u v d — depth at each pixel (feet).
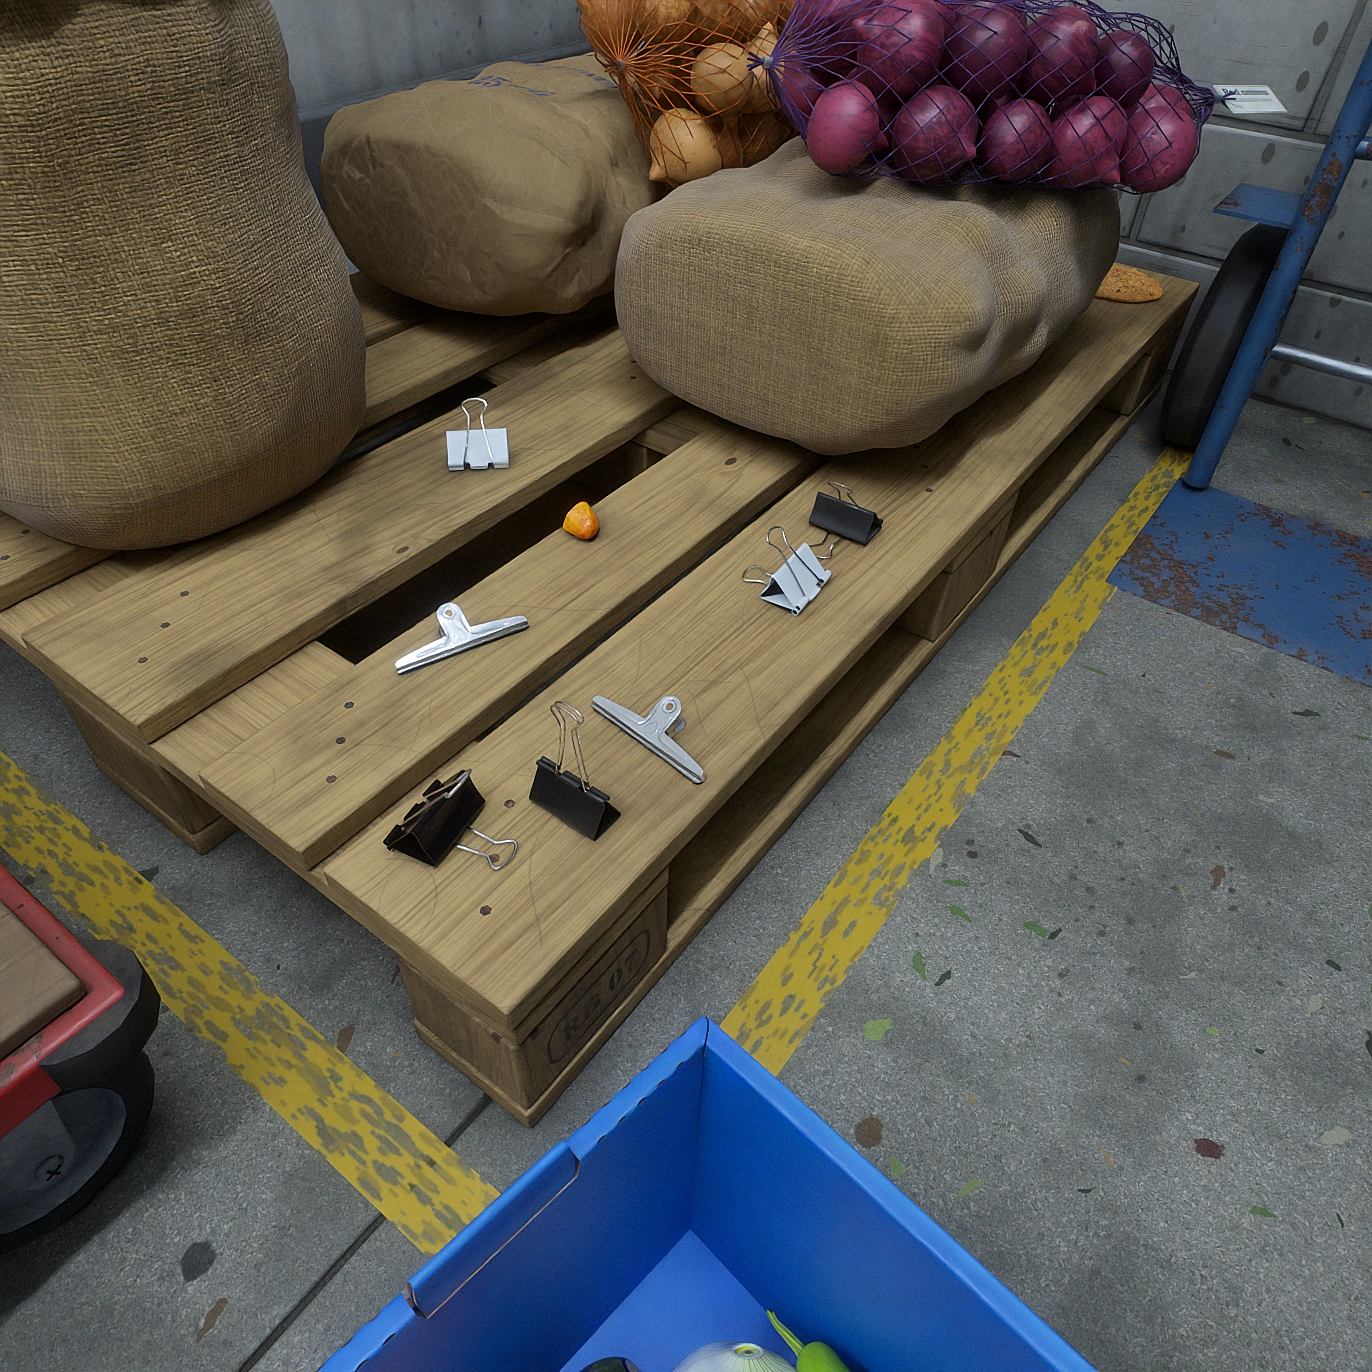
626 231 2.811
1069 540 3.471
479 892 1.807
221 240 2.140
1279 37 3.564
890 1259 1.252
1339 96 3.552
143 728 2.112
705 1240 1.797
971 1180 1.915
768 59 2.552
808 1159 1.283
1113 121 2.586
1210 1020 2.168
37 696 2.808
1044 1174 1.926
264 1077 2.031
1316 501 3.688
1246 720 2.844
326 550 2.547
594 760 2.046
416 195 3.096
